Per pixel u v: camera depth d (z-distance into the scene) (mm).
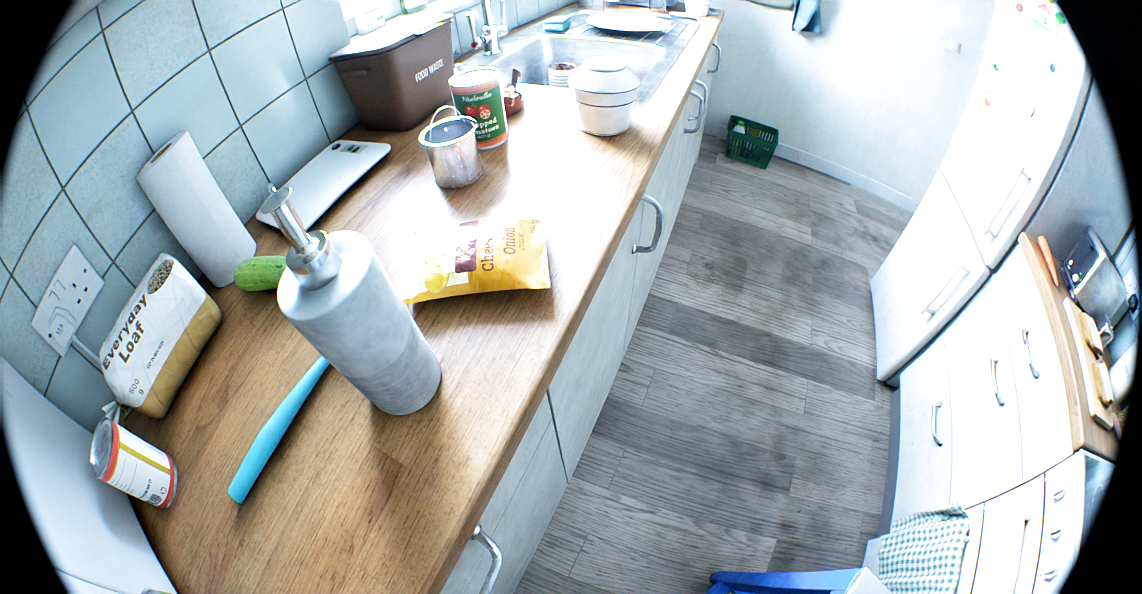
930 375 842
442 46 583
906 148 1564
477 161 491
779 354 1314
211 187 354
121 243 277
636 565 933
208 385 328
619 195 472
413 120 609
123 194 261
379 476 280
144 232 316
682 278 1551
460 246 375
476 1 810
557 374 475
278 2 374
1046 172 314
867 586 300
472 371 338
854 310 1402
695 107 1162
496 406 318
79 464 137
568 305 376
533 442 470
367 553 238
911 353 979
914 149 1531
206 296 343
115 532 131
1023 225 449
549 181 495
